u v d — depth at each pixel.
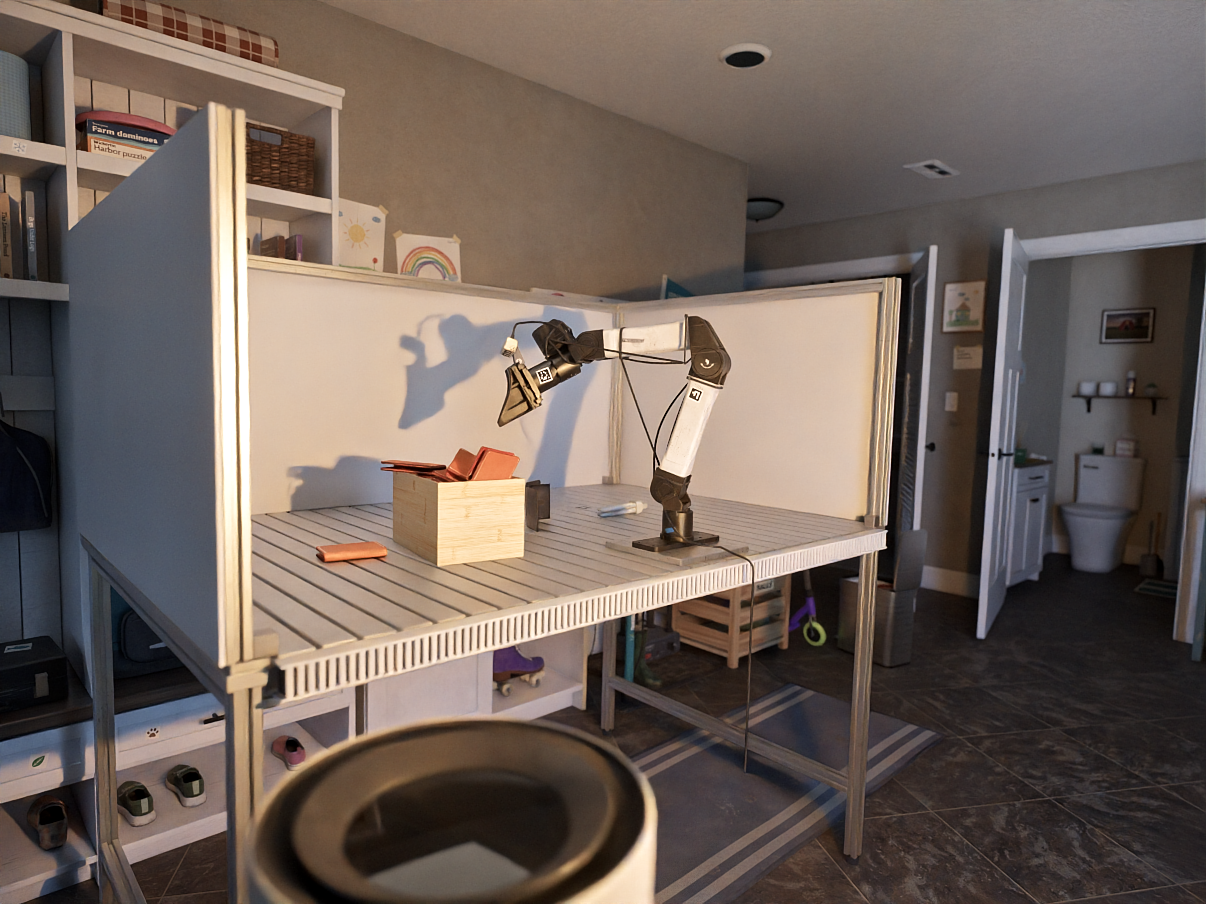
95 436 1.365
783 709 2.891
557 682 2.847
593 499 2.203
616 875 0.394
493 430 2.260
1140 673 3.387
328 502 1.933
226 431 0.824
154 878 1.827
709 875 1.885
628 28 2.538
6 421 1.938
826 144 3.657
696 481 2.343
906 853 2.004
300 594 1.138
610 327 2.550
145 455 1.072
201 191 0.820
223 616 0.837
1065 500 6.022
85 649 1.808
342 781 0.490
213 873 1.851
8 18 1.674
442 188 2.758
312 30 2.398
